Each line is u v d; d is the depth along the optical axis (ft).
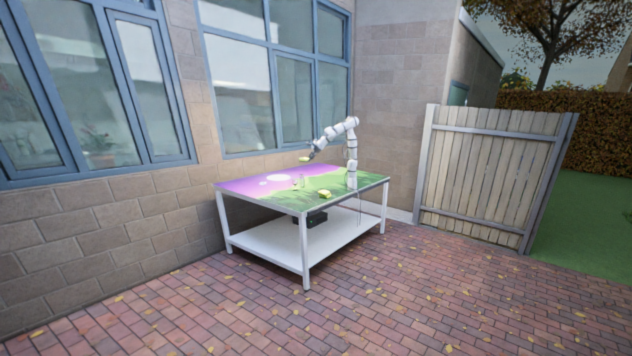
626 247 13.141
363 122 15.138
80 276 7.103
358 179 10.868
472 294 8.992
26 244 6.152
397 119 14.060
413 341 7.032
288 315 7.589
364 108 14.797
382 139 14.897
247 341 6.716
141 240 8.082
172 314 7.345
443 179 12.492
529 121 10.042
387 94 13.862
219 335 6.810
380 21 12.808
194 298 7.968
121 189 7.351
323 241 10.164
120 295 7.884
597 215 17.255
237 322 7.237
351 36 13.534
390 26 12.654
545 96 31.564
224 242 10.476
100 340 6.463
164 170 8.107
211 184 9.431
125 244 7.767
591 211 17.925
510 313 8.258
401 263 10.478
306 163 13.172
